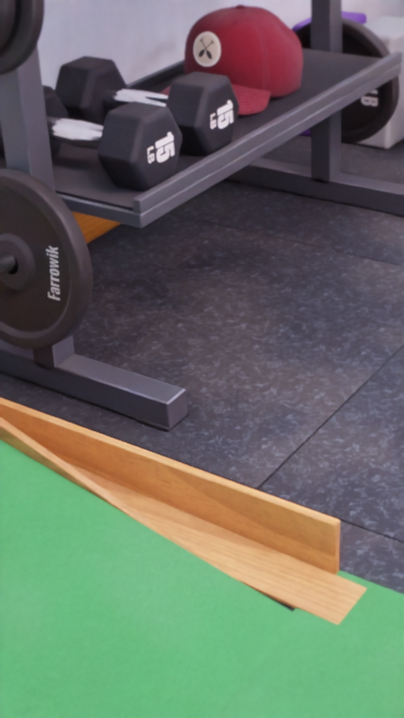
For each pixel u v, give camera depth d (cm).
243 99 162.4
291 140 232.1
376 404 145.3
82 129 143.0
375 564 118.8
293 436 140.0
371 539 122.4
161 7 197.2
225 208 203.1
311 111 162.4
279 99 168.5
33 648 105.2
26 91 131.9
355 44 192.5
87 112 155.3
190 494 124.2
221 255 186.1
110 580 113.0
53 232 134.8
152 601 111.4
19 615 108.1
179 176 139.5
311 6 188.3
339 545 121.8
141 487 128.5
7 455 125.8
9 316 144.3
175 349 160.1
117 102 155.2
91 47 184.6
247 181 211.7
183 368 155.5
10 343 144.9
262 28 163.5
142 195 134.7
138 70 196.3
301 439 139.4
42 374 151.5
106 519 119.7
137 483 128.6
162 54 200.8
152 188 136.5
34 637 106.3
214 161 144.6
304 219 197.2
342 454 136.2
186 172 140.5
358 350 157.4
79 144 144.1
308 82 175.1
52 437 133.8
